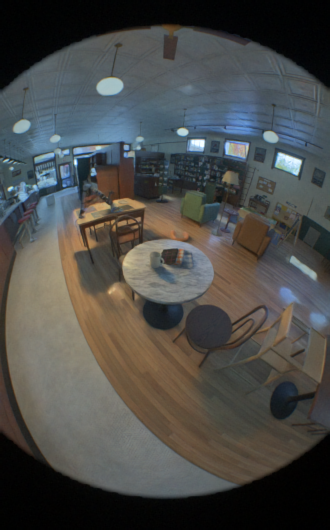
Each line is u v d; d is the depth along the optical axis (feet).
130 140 27.940
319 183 8.168
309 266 8.488
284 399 1.917
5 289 4.081
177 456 1.106
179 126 15.143
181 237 9.566
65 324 4.073
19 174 16.007
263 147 11.791
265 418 1.675
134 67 2.286
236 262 7.886
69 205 15.077
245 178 16.330
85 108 6.452
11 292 4.348
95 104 6.166
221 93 4.474
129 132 19.325
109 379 2.962
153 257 3.171
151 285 2.954
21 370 2.053
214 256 8.156
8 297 4.069
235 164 16.363
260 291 6.136
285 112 3.431
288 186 11.971
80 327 4.134
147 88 4.892
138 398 2.634
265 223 6.837
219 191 16.359
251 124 8.237
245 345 4.025
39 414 1.171
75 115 7.262
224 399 2.581
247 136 12.249
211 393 2.794
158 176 15.590
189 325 3.235
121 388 2.807
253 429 1.478
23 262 6.191
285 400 1.855
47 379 2.298
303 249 11.086
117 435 1.552
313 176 8.438
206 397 2.702
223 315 3.484
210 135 16.364
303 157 8.233
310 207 10.594
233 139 14.202
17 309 3.820
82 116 8.054
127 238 6.134
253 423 1.665
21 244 7.132
